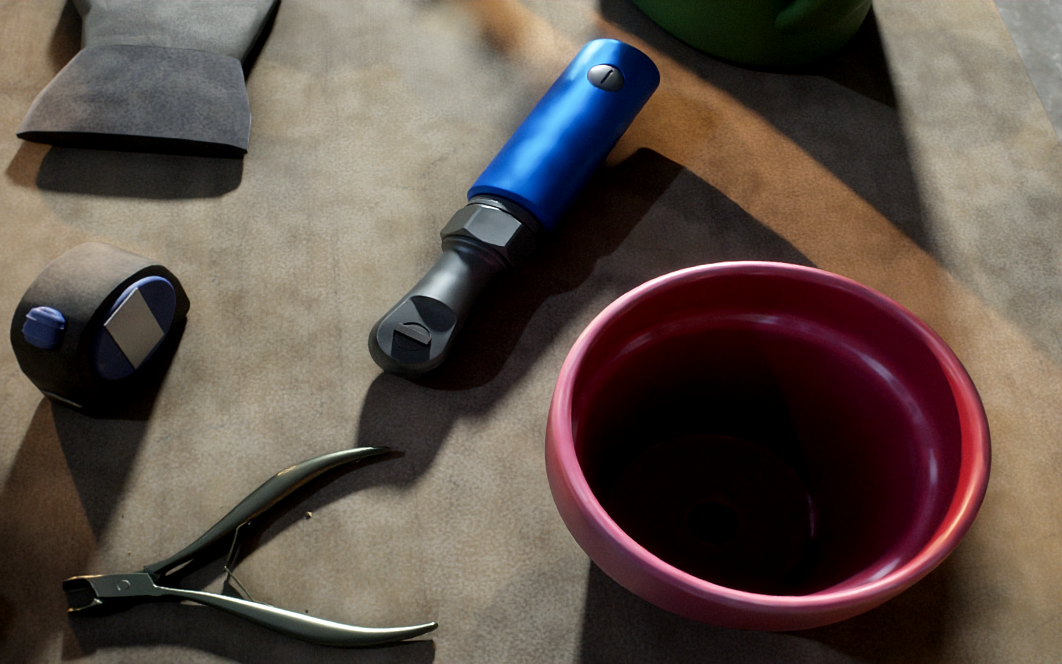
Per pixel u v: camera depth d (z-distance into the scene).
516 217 0.504
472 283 0.494
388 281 0.524
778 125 0.594
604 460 0.449
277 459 0.474
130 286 0.443
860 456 0.439
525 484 0.479
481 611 0.450
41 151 0.544
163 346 0.496
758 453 0.483
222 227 0.531
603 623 0.452
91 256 0.446
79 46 0.581
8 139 0.546
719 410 0.472
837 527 0.450
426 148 0.565
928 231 0.567
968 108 0.614
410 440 0.485
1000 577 0.477
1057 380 0.530
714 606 0.339
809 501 0.473
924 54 0.632
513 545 0.465
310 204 0.542
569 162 0.517
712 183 0.570
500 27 0.612
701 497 0.471
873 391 0.420
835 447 0.453
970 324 0.541
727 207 0.563
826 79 0.615
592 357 0.388
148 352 0.476
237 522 0.450
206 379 0.490
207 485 0.466
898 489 0.412
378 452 0.473
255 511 0.454
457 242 0.499
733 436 0.485
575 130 0.521
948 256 0.561
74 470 0.463
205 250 0.523
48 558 0.443
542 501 0.476
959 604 0.469
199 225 0.530
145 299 0.455
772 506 0.472
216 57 0.560
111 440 0.472
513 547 0.465
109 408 0.474
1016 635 0.464
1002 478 0.501
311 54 0.591
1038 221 0.578
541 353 0.512
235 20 0.567
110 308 0.436
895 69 0.624
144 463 0.468
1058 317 0.548
